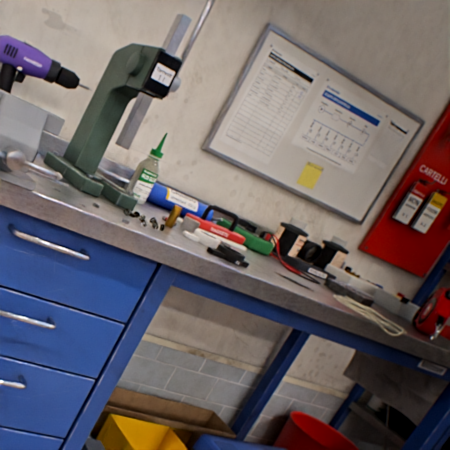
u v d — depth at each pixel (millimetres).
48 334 1164
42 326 1103
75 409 1261
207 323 2081
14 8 1485
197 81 1703
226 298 1259
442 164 2064
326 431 2357
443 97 1974
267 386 2183
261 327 2161
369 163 1983
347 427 2527
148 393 2127
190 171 1816
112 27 1573
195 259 1139
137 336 1223
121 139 1283
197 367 2143
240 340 2158
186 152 1785
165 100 1699
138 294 1186
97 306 1170
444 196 2127
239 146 1814
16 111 890
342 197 2009
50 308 1141
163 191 1677
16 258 1077
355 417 2515
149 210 1499
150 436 1778
